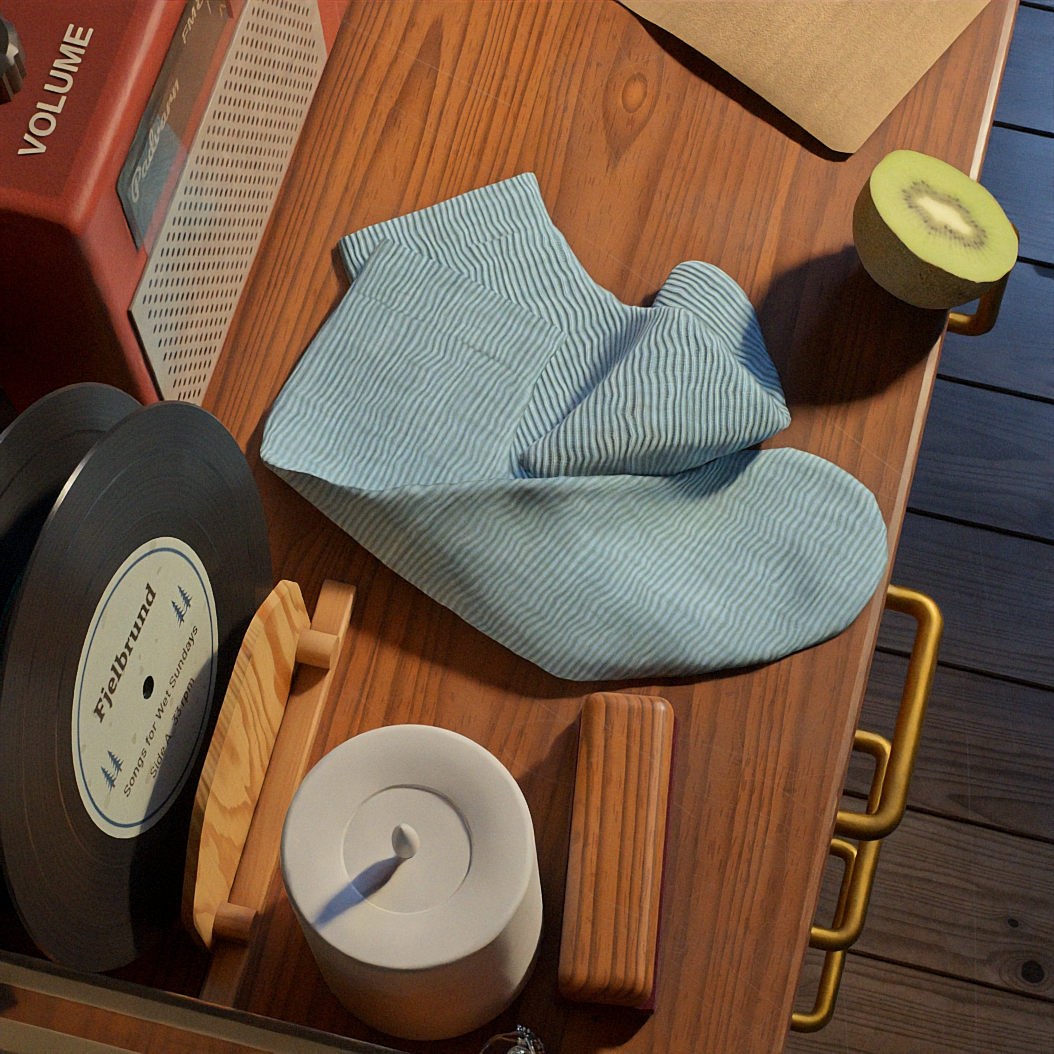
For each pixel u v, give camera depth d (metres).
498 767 0.830
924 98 1.021
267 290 1.000
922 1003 1.644
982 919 1.662
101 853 0.838
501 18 1.038
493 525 0.935
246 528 0.903
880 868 1.674
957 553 1.745
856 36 1.019
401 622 0.954
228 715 0.857
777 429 0.953
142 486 0.833
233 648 0.906
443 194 1.012
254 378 0.988
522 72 1.030
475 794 0.829
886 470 0.969
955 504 1.757
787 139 1.017
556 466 0.932
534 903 0.852
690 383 0.938
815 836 0.923
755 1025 0.901
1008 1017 1.640
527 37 1.035
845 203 1.007
